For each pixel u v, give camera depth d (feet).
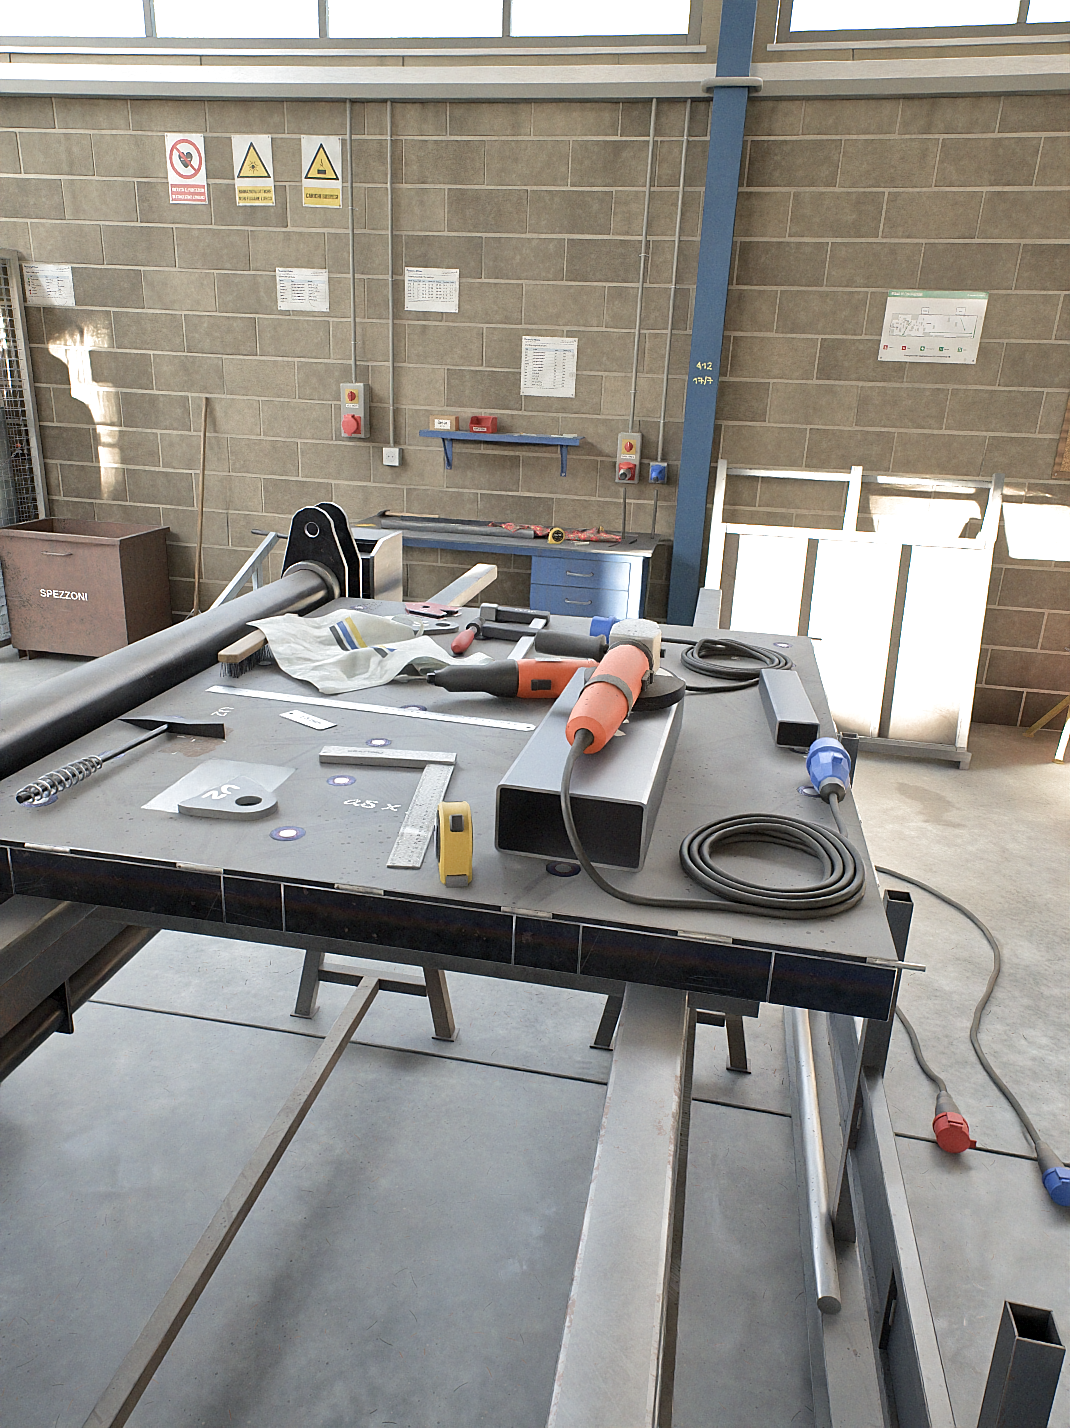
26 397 18.000
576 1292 2.128
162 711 4.782
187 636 5.432
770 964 3.073
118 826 3.616
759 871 3.483
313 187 16.125
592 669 4.432
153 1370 5.190
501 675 5.069
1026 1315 3.050
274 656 5.733
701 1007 3.713
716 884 3.272
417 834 3.613
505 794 3.558
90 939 4.219
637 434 16.067
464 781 4.126
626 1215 2.322
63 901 3.538
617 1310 2.092
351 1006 7.919
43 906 3.493
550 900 3.233
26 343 17.767
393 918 3.288
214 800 3.777
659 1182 2.418
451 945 3.277
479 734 4.659
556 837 3.638
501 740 4.596
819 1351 5.845
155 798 3.852
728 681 5.629
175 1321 5.366
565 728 4.011
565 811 3.322
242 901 3.383
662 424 16.076
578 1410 1.895
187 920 4.045
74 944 4.114
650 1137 2.556
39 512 18.590
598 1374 1.962
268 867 3.368
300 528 7.151
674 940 3.112
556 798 3.968
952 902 10.836
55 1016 4.924
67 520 18.504
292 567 7.139
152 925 4.087
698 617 8.018
